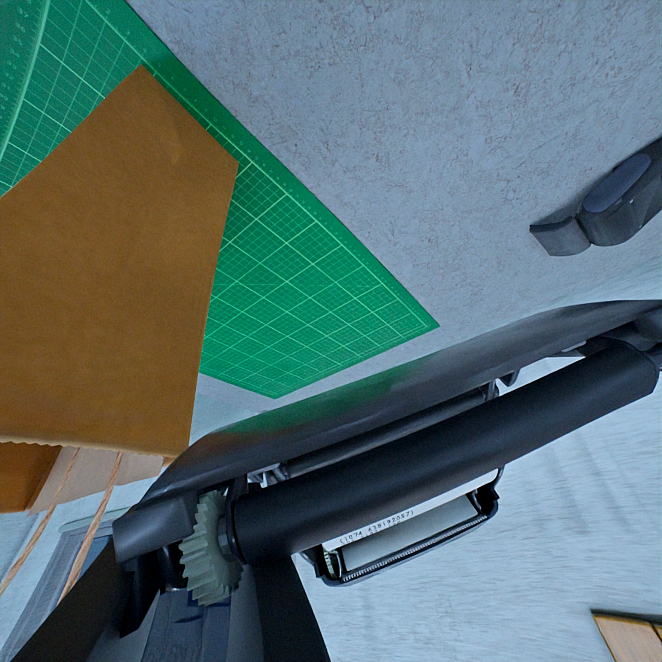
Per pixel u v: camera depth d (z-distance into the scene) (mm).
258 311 499
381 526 89
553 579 568
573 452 635
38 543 1786
